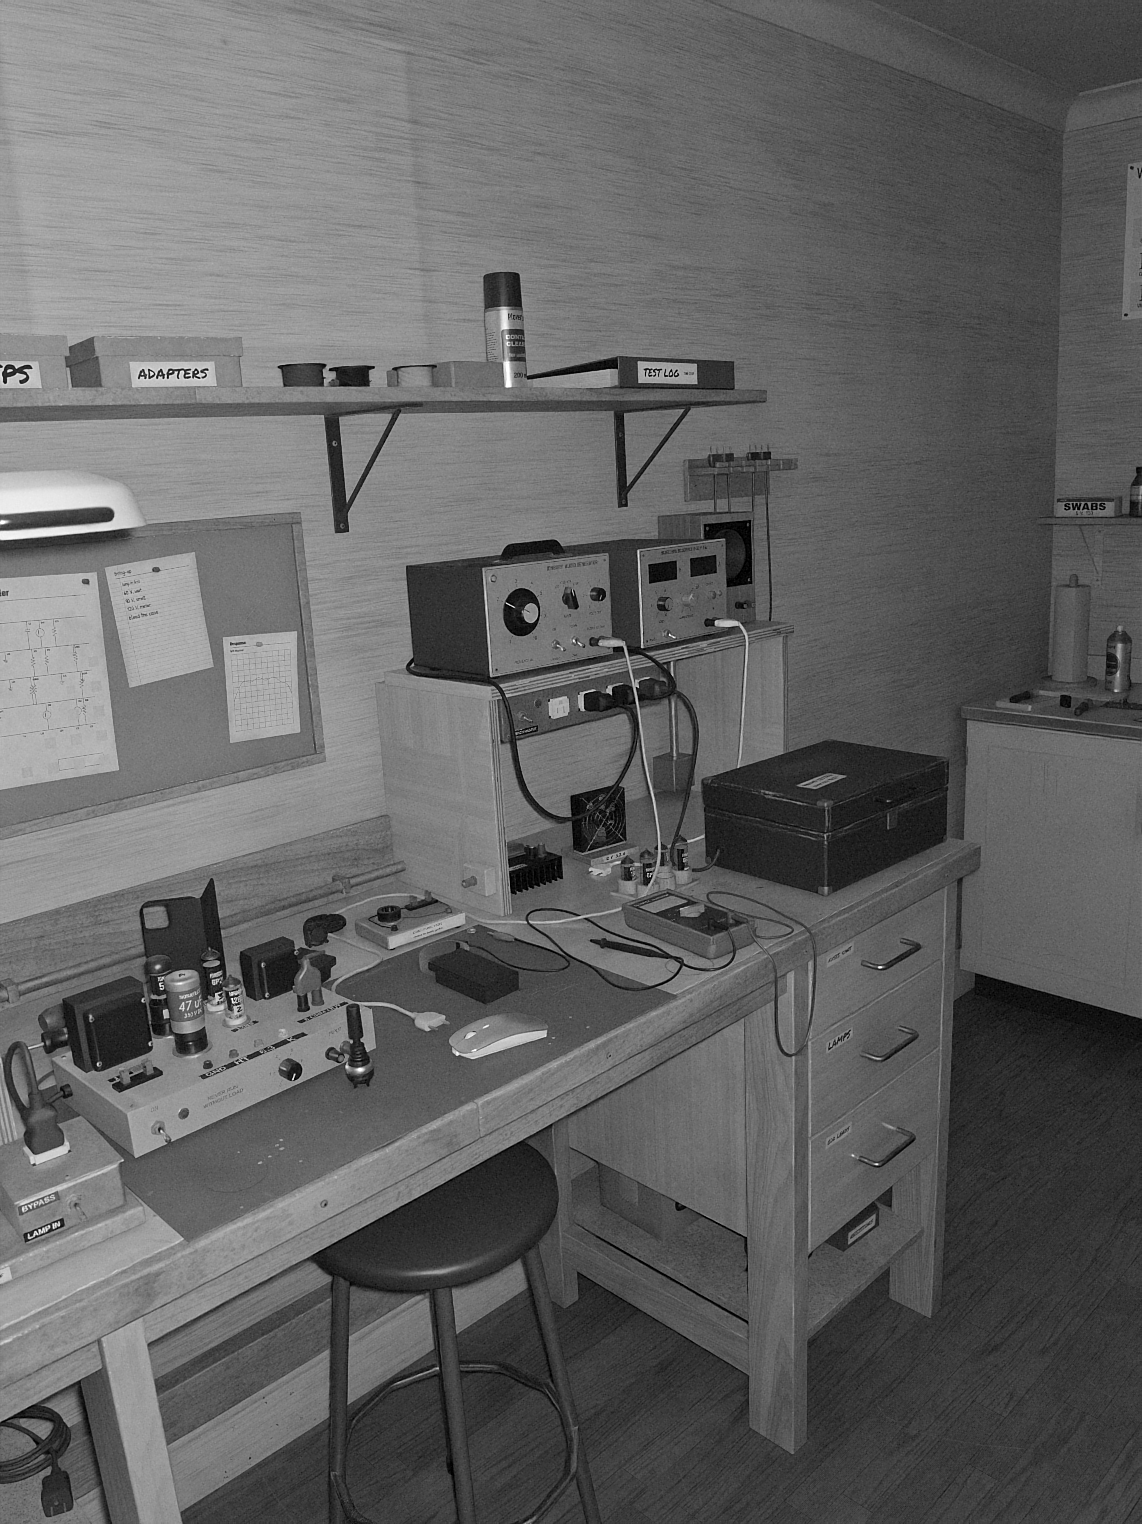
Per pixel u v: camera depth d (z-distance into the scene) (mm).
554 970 1526
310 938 1653
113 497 723
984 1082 2937
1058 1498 1736
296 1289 1919
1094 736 2927
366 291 1755
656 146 2127
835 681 2762
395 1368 2073
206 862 1704
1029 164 3082
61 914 1532
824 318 2545
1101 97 3064
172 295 1552
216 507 1639
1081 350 3286
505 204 1910
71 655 1514
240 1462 1866
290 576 1723
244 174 1596
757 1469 1831
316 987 1330
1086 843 2998
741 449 2410
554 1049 1322
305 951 1557
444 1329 1424
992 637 3276
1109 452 3291
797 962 1599
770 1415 1871
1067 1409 1904
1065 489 3403
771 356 2437
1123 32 2610
